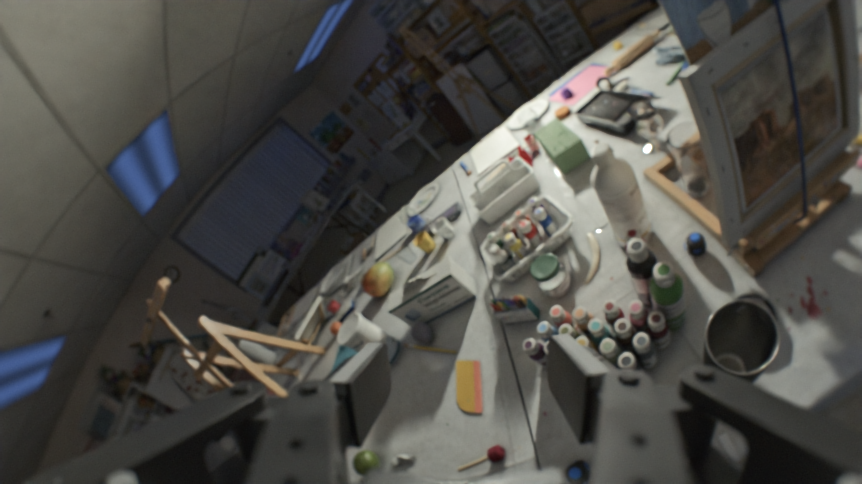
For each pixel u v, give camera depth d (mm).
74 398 1569
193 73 1272
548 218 667
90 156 831
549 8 2070
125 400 1881
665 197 517
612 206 463
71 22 360
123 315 2200
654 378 354
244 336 953
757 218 261
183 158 1987
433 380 706
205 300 2920
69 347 1325
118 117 887
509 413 507
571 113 1002
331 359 1167
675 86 646
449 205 1266
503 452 445
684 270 410
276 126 3851
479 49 2950
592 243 601
